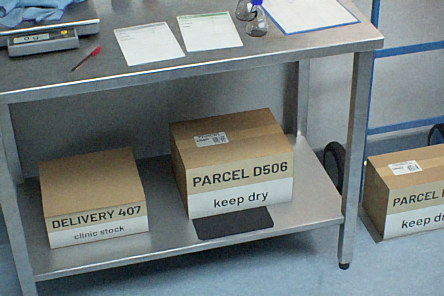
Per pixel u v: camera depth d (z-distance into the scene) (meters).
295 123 2.810
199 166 2.363
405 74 2.874
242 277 2.573
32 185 2.632
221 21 2.178
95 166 2.489
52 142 2.658
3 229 2.791
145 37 2.110
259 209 2.499
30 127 2.604
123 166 2.485
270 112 2.598
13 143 2.548
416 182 2.598
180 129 2.528
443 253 2.641
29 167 2.690
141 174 2.669
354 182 2.378
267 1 2.272
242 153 2.413
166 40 2.093
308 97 2.822
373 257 2.634
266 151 2.418
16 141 2.573
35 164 2.689
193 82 2.666
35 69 1.985
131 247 2.372
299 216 2.471
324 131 2.928
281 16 2.190
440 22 2.784
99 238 2.393
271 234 2.426
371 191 2.732
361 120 2.250
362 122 2.255
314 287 2.528
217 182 2.412
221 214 2.483
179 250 2.367
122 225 2.387
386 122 2.980
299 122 2.795
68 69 1.981
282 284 2.542
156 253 2.351
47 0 2.116
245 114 2.591
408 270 2.580
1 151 2.008
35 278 2.286
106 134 2.694
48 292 2.536
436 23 2.782
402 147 3.069
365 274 2.570
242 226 2.434
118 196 2.362
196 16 2.208
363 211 2.823
